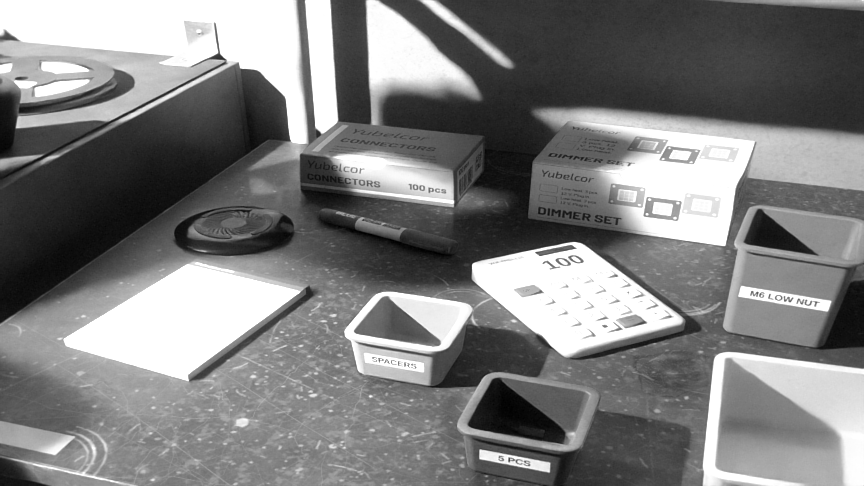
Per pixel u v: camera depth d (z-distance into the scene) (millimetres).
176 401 665
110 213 940
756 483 511
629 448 622
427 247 849
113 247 866
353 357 713
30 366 702
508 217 921
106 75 1004
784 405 628
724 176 848
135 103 968
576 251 825
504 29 1003
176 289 786
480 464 592
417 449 620
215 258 848
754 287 705
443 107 1081
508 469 587
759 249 681
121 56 1111
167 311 756
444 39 1030
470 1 995
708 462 525
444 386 681
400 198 950
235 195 965
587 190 879
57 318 760
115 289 800
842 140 972
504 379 622
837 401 616
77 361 707
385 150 957
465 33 1018
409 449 620
